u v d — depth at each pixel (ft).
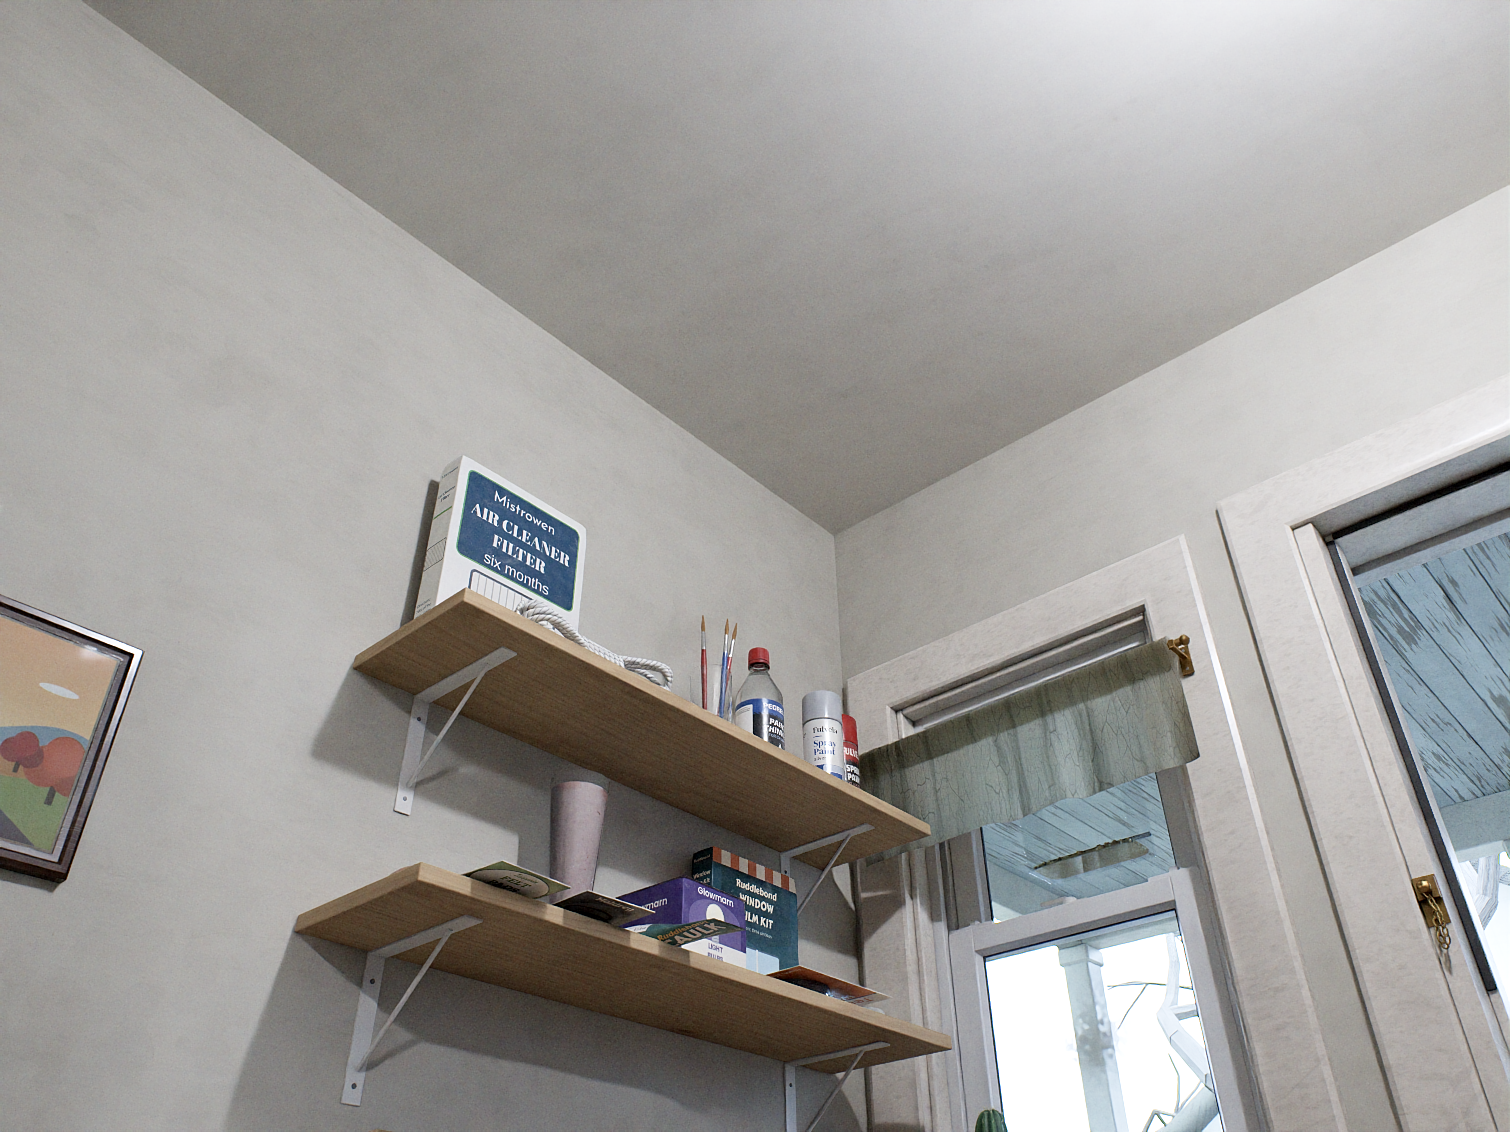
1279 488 5.863
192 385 4.645
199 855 3.931
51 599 3.898
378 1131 3.958
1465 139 5.599
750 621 6.918
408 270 5.874
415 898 3.816
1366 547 5.920
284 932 4.047
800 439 7.283
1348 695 5.249
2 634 3.694
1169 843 12.563
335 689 4.587
